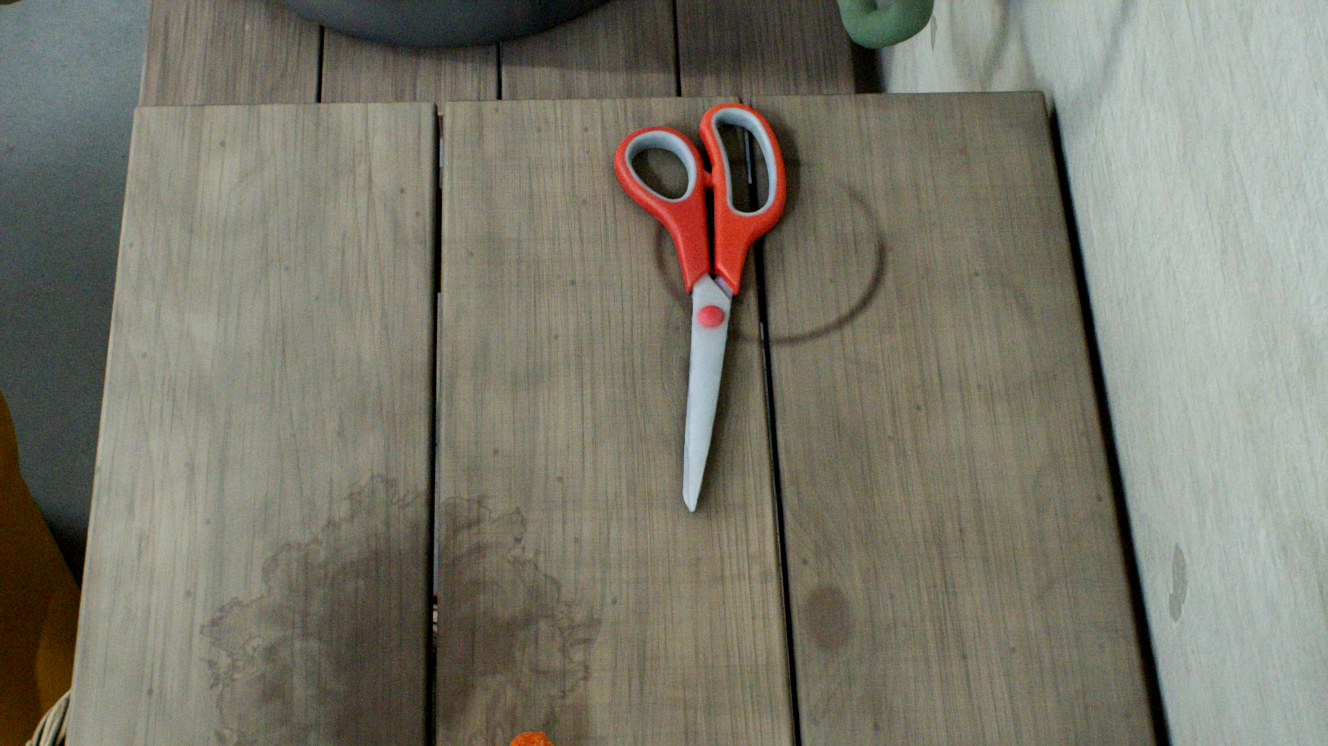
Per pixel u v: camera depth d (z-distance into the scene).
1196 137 0.780
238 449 0.886
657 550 0.866
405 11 1.469
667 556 0.865
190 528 0.866
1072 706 0.836
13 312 1.978
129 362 0.906
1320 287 0.658
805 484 0.884
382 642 0.842
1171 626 0.831
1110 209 0.906
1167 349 0.826
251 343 0.913
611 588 0.857
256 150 0.967
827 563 0.866
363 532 0.867
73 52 2.143
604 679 0.836
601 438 0.893
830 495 0.882
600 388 0.906
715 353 0.908
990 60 1.156
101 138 2.087
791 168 0.971
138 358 0.907
